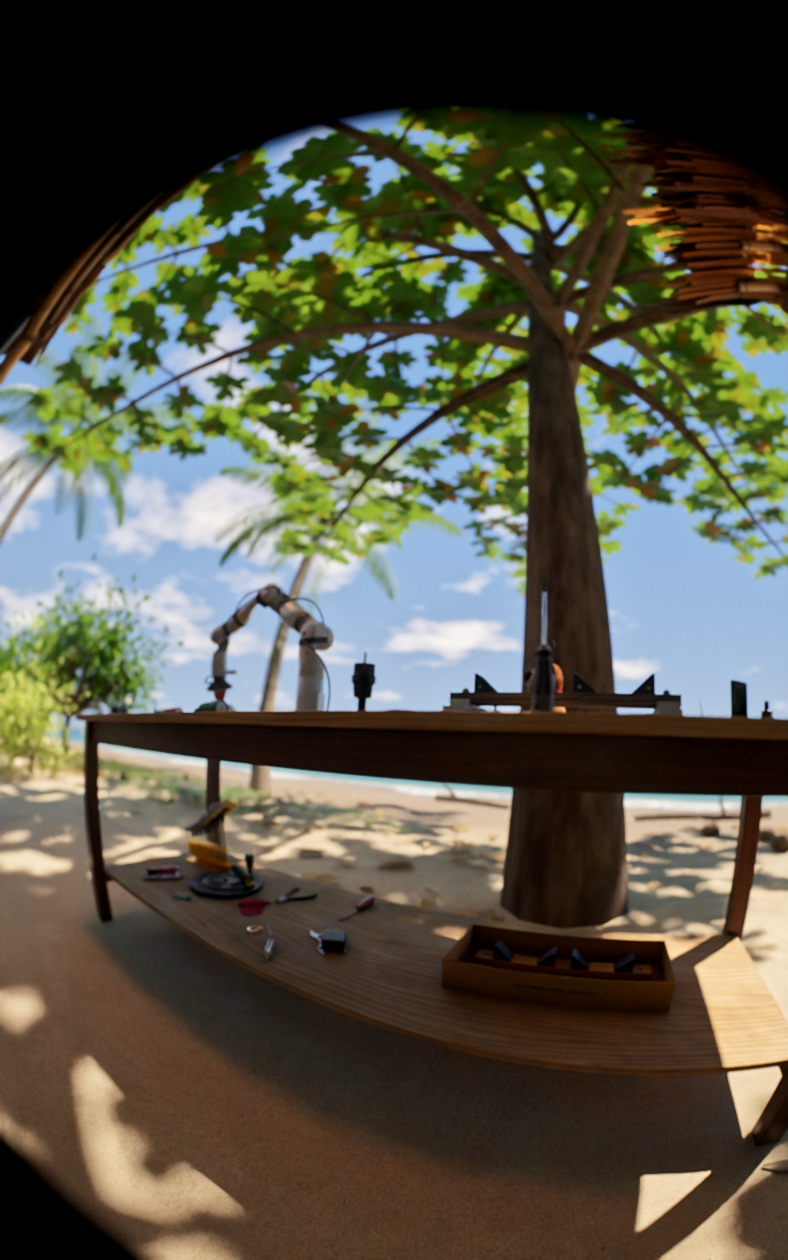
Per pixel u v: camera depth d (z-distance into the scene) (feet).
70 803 8.503
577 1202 1.122
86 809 3.364
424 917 3.999
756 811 3.285
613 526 17.552
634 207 2.417
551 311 5.744
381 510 17.600
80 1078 1.028
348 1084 2.127
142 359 5.460
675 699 2.216
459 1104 2.057
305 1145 1.428
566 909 5.568
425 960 3.061
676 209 0.850
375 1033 2.837
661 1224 0.817
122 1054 1.527
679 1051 1.742
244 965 2.523
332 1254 0.630
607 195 3.127
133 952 2.976
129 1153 0.711
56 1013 1.461
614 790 1.730
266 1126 1.490
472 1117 1.927
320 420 10.284
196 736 2.599
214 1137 1.216
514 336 6.771
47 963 1.973
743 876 3.276
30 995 1.411
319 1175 1.206
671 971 2.391
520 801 6.288
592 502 6.483
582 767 1.778
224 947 2.668
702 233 1.060
